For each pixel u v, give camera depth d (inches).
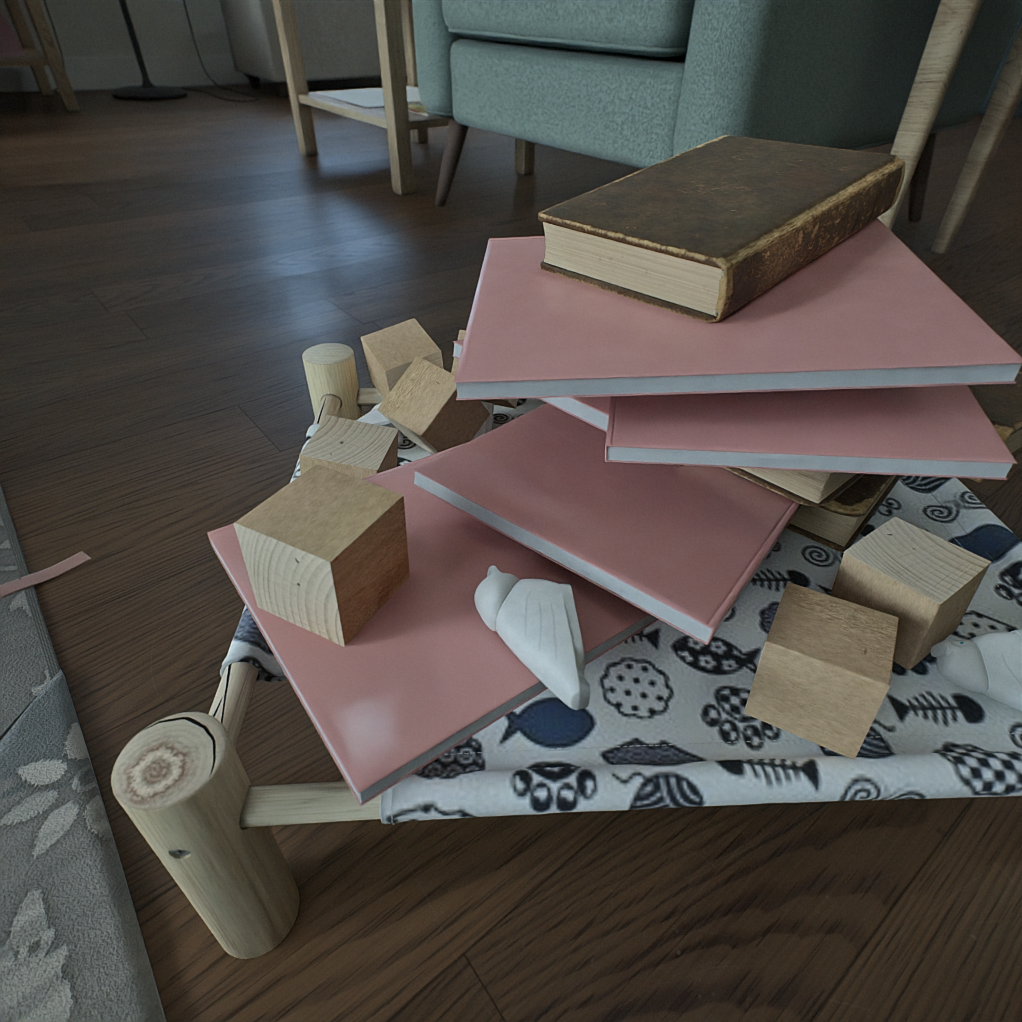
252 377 32.97
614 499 13.52
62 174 65.05
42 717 17.31
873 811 15.93
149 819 9.74
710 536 12.87
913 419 11.83
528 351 11.59
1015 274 46.20
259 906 12.39
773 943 13.72
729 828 15.53
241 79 123.14
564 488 13.60
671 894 14.39
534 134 46.51
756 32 32.32
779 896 14.41
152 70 114.68
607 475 14.32
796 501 14.31
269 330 37.47
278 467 26.85
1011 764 11.74
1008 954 13.71
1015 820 15.87
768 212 12.57
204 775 9.97
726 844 15.24
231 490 25.58
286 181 65.39
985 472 11.04
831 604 12.29
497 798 11.14
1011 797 16.31
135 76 113.69
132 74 113.33
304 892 14.33
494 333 12.20
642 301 12.70
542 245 15.33
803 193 13.19
